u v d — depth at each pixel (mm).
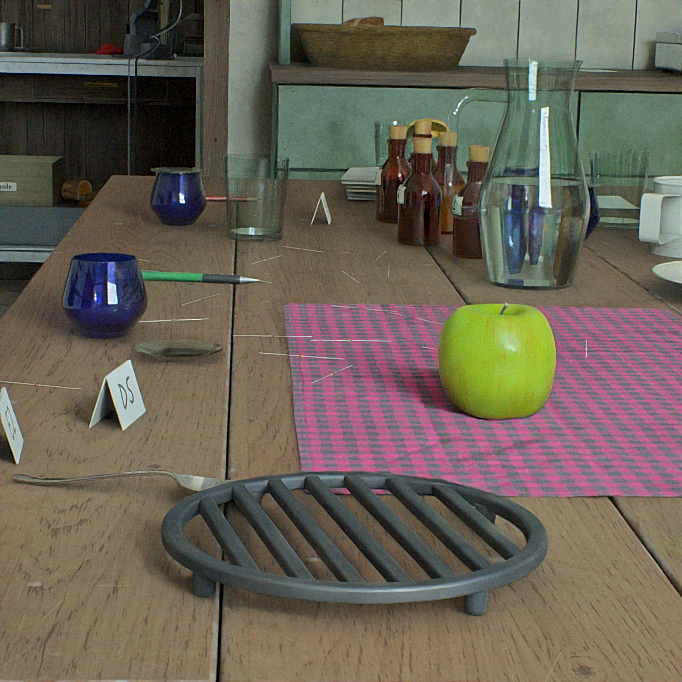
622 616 723
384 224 2006
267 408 1077
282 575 763
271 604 726
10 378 1141
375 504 813
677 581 770
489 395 1043
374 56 3593
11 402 1074
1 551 785
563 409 1089
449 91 3507
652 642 694
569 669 663
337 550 743
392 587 697
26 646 671
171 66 5783
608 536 833
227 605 724
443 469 941
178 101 6332
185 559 733
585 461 964
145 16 5941
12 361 1195
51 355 1218
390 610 722
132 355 1225
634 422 1060
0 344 1252
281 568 772
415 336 1319
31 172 6463
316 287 1545
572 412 1080
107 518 839
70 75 6289
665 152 3560
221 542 758
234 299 1486
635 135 3549
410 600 698
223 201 2189
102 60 5765
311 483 847
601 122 3539
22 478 895
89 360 1205
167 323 1351
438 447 989
